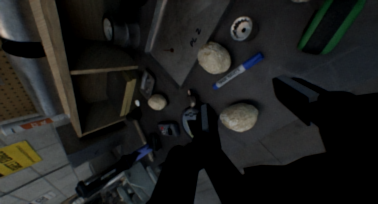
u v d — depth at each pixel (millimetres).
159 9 406
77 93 714
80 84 685
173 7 376
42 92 459
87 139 750
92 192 440
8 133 540
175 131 507
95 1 476
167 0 383
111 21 443
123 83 634
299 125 932
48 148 937
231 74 304
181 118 413
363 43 184
